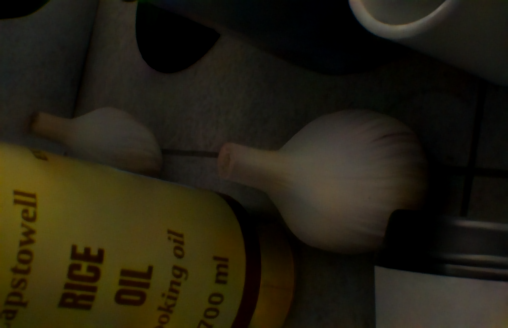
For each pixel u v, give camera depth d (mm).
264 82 334
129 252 236
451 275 169
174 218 254
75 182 233
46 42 449
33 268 213
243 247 271
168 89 391
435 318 172
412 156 234
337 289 279
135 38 428
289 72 323
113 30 450
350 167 230
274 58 332
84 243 225
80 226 225
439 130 259
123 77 429
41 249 214
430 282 173
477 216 241
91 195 234
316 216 235
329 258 285
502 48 211
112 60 443
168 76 393
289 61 294
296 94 317
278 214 311
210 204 274
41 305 218
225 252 264
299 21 248
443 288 171
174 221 253
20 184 217
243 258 269
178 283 248
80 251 223
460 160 250
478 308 167
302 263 295
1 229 206
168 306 247
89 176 241
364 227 232
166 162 379
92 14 469
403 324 180
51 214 219
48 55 451
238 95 346
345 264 278
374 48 269
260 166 226
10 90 436
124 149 347
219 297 261
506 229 169
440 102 261
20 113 441
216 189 344
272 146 322
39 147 451
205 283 256
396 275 183
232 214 278
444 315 171
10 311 212
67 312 224
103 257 229
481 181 242
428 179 239
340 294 277
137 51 423
